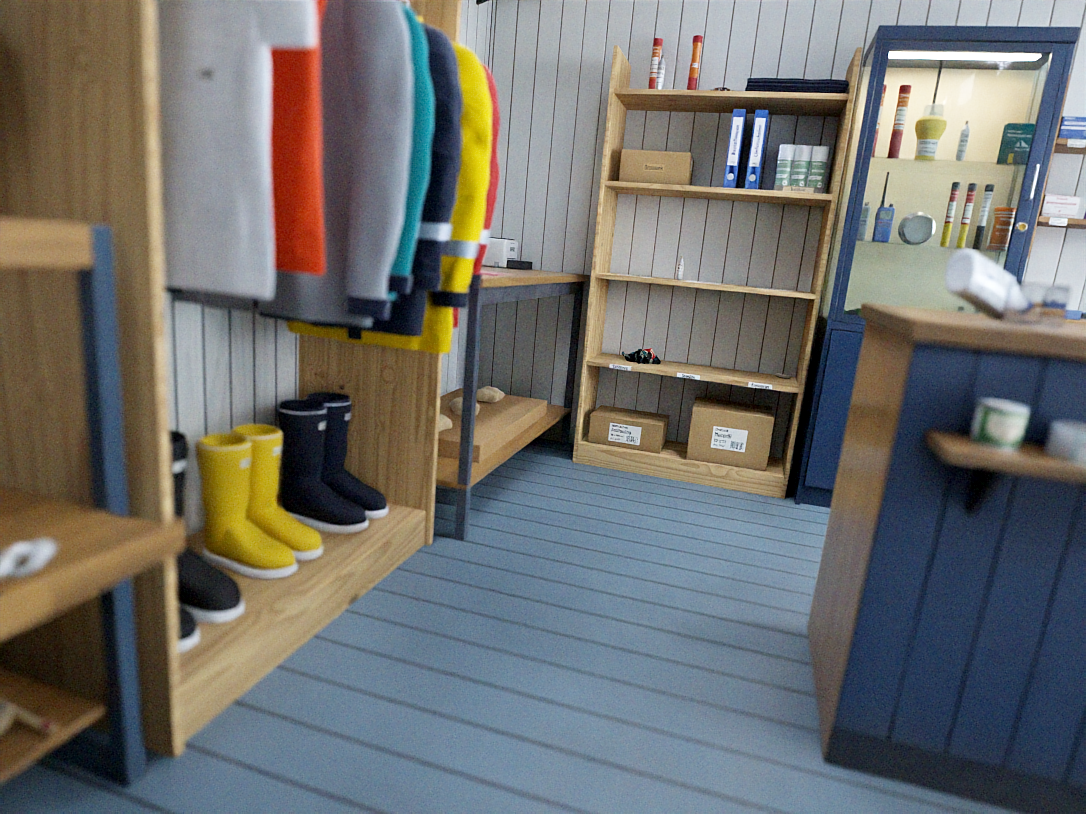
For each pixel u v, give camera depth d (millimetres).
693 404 3195
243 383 2028
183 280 1220
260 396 2109
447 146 1577
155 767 1239
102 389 1028
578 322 3422
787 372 3234
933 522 1250
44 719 1111
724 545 2468
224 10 1096
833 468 2878
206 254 1206
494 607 1905
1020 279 2559
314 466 2019
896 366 1313
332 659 1607
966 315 1506
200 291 1540
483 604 1916
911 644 1305
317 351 2237
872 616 1315
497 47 3344
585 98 3267
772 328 3216
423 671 1593
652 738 1435
